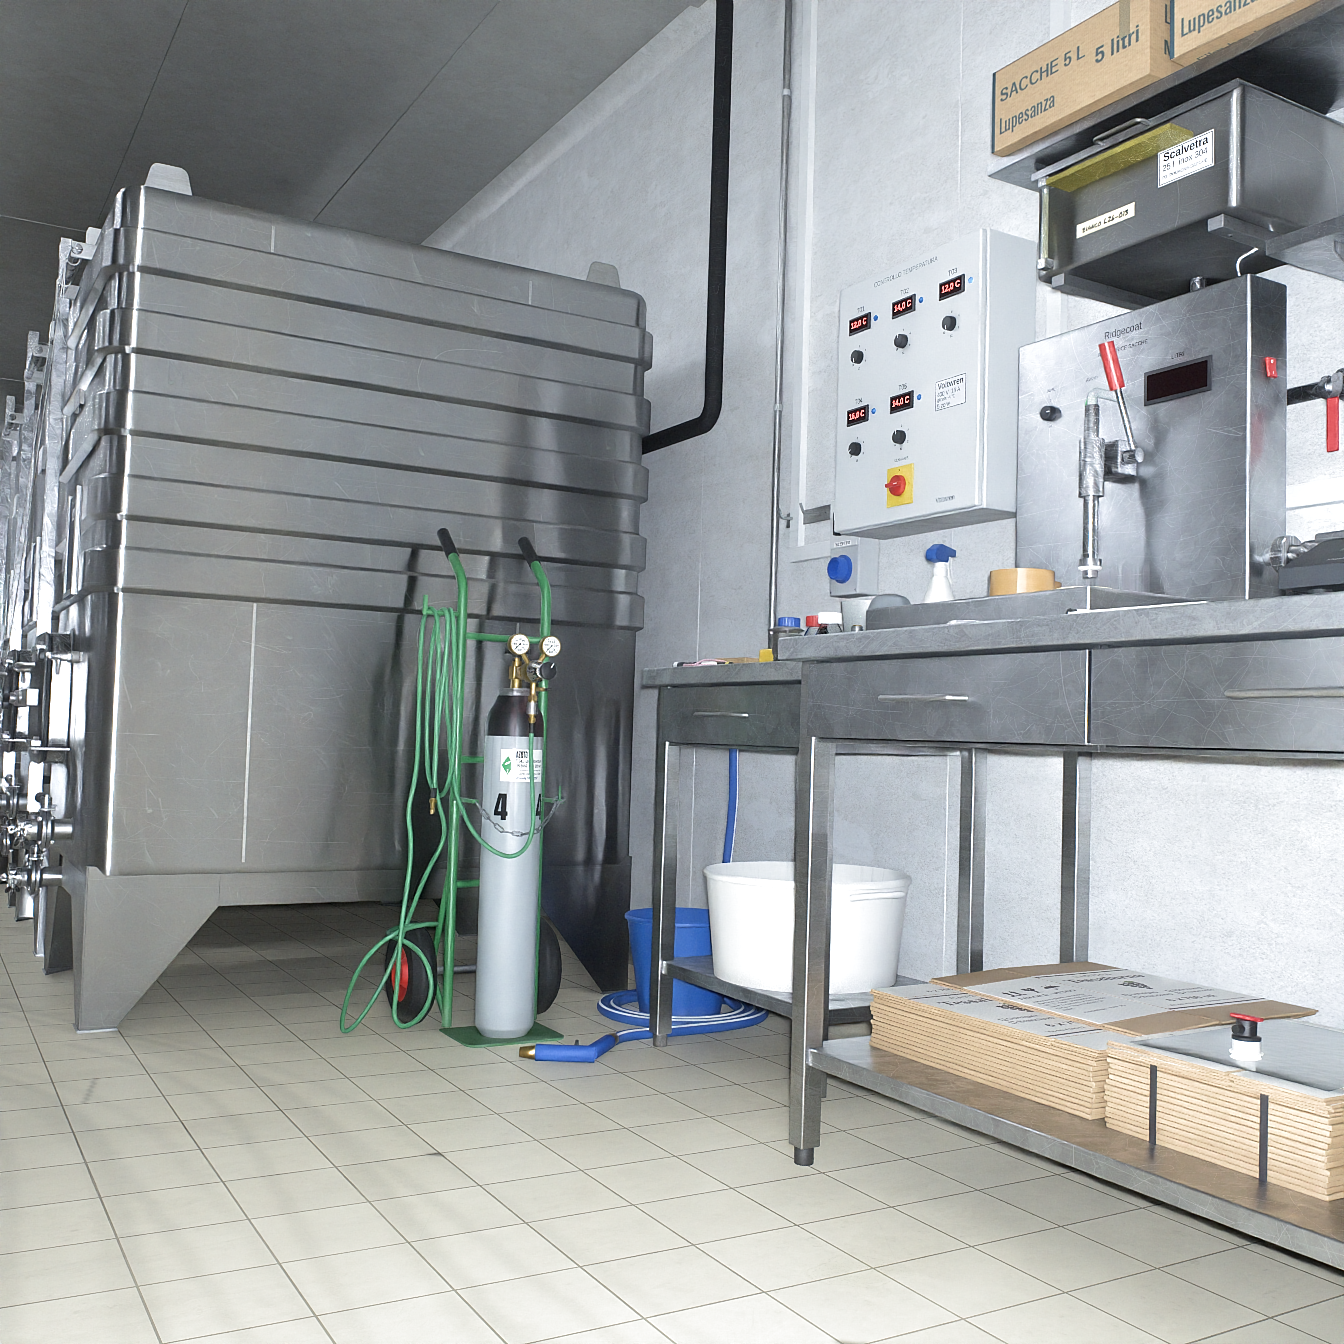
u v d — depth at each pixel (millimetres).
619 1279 1768
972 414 2817
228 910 5117
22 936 4348
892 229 3338
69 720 3403
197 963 3976
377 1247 1849
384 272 3444
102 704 3089
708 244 4119
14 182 5685
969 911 2792
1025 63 2494
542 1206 2033
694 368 4154
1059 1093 1935
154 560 3122
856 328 3171
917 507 2955
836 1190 2146
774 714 2719
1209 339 2212
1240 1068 1687
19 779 5013
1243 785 2387
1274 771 2334
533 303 3654
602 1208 2032
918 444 2963
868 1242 1926
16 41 4485
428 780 3235
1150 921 2548
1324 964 2233
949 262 2904
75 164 5484
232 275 3228
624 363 3791
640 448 3831
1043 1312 1701
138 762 3112
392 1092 2642
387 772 3413
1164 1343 1619
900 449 3015
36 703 3405
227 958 4078
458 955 4273
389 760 3416
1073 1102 1914
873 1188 2161
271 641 3275
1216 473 2187
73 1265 1748
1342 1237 1441
